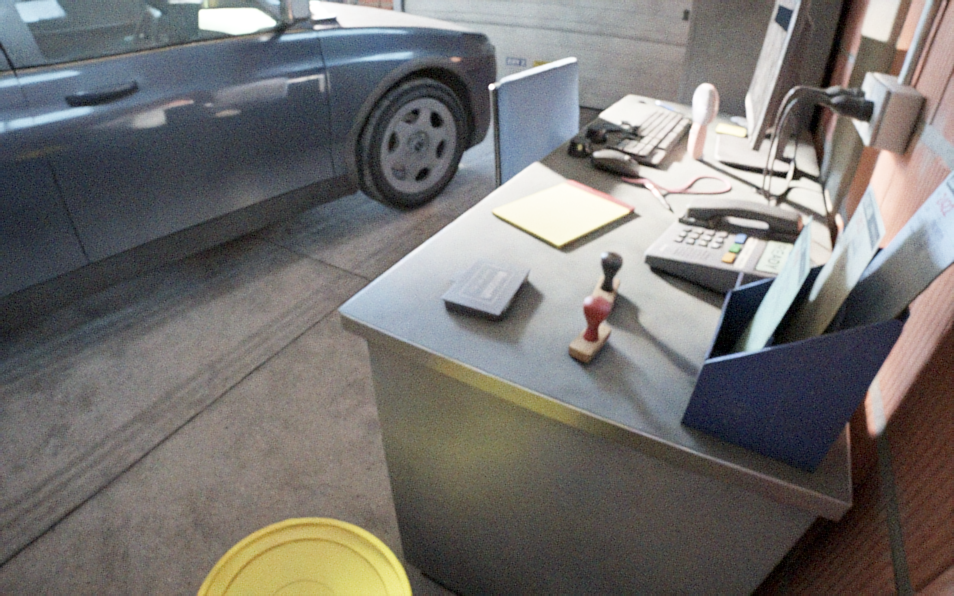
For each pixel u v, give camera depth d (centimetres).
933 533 31.2
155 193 158.1
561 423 55.0
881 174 70.6
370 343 65.9
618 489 55.7
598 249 78.1
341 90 194.0
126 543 102.6
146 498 113.5
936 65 56.1
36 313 140.8
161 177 156.8
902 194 59.1
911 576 31.8
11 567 94.7
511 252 76.8
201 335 169.6
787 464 43.7
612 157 103.4
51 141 125.7
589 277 71.4
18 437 124.8
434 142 247.8
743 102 157.8
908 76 62.5
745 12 144.5
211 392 147.0
